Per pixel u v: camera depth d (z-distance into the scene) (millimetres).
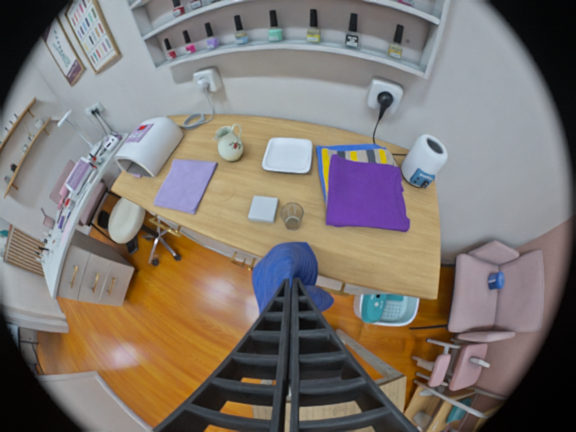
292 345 61
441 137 340
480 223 497
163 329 971
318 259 317
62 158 885
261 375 57
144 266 1204
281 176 405
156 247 1274
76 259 588
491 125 204
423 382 599
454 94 223
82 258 635
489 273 513
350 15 179
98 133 1003
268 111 513
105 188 1122
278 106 485
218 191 403
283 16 232
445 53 160
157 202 402
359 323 926
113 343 863
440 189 494
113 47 277
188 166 434
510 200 300
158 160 442
